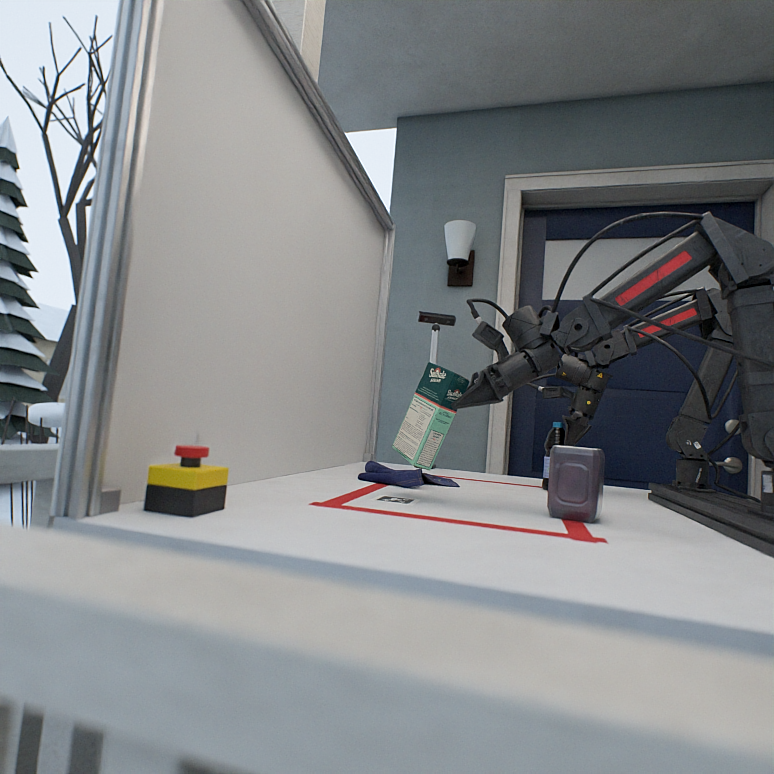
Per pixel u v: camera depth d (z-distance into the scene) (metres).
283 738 0.137
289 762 0.136
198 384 0.739
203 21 0.699
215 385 0.781
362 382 1.530
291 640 0.142
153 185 0.625
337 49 1.884
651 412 2.004
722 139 1.888
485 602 0.402
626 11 1.614
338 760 0.132
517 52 1.825
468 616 0.171
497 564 0.471
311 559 0.442
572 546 0.579
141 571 0.190
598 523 0.758
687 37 1.696
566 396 1.167
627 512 0.909
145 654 0.151
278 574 0.200
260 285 0.897
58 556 0.200
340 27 1.777
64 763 0.496
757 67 1.802
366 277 1.504
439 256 2.149
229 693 0.143
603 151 2.004
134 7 0.564
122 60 0.554
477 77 1.970
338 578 0.434
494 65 1.899
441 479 1.180
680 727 0.114
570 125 2.050
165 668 0.149
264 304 0.915
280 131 0.933
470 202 2.135
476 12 1.666
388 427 2.136
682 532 0.740
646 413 2.008
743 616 0.379
